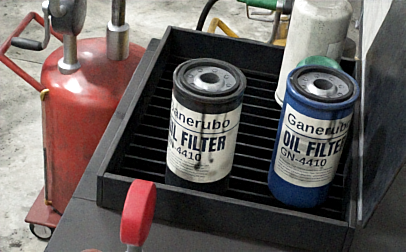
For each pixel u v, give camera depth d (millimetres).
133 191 1078
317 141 1223
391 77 1340
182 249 1228
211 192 1287
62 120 2165
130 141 1434
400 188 1412
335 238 1229
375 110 1371
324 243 1241
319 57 1403
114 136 1450
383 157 1209
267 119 1551
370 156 1292
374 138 1308
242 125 1529
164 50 1626
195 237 1253
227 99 1165
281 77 1564
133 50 2249
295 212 1222
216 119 1185
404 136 1135
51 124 2215
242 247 1246
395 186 1415
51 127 2222
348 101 1190
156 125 1526
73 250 1203
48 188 2409
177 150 1245
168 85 1633
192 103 1172
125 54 2179
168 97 1609
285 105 1234
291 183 1289
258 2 2285
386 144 1218
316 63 1391
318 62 1394
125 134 1371
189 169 1252
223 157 1248
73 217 1262
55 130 2210
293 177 1279
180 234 1255
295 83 1211
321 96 1206
